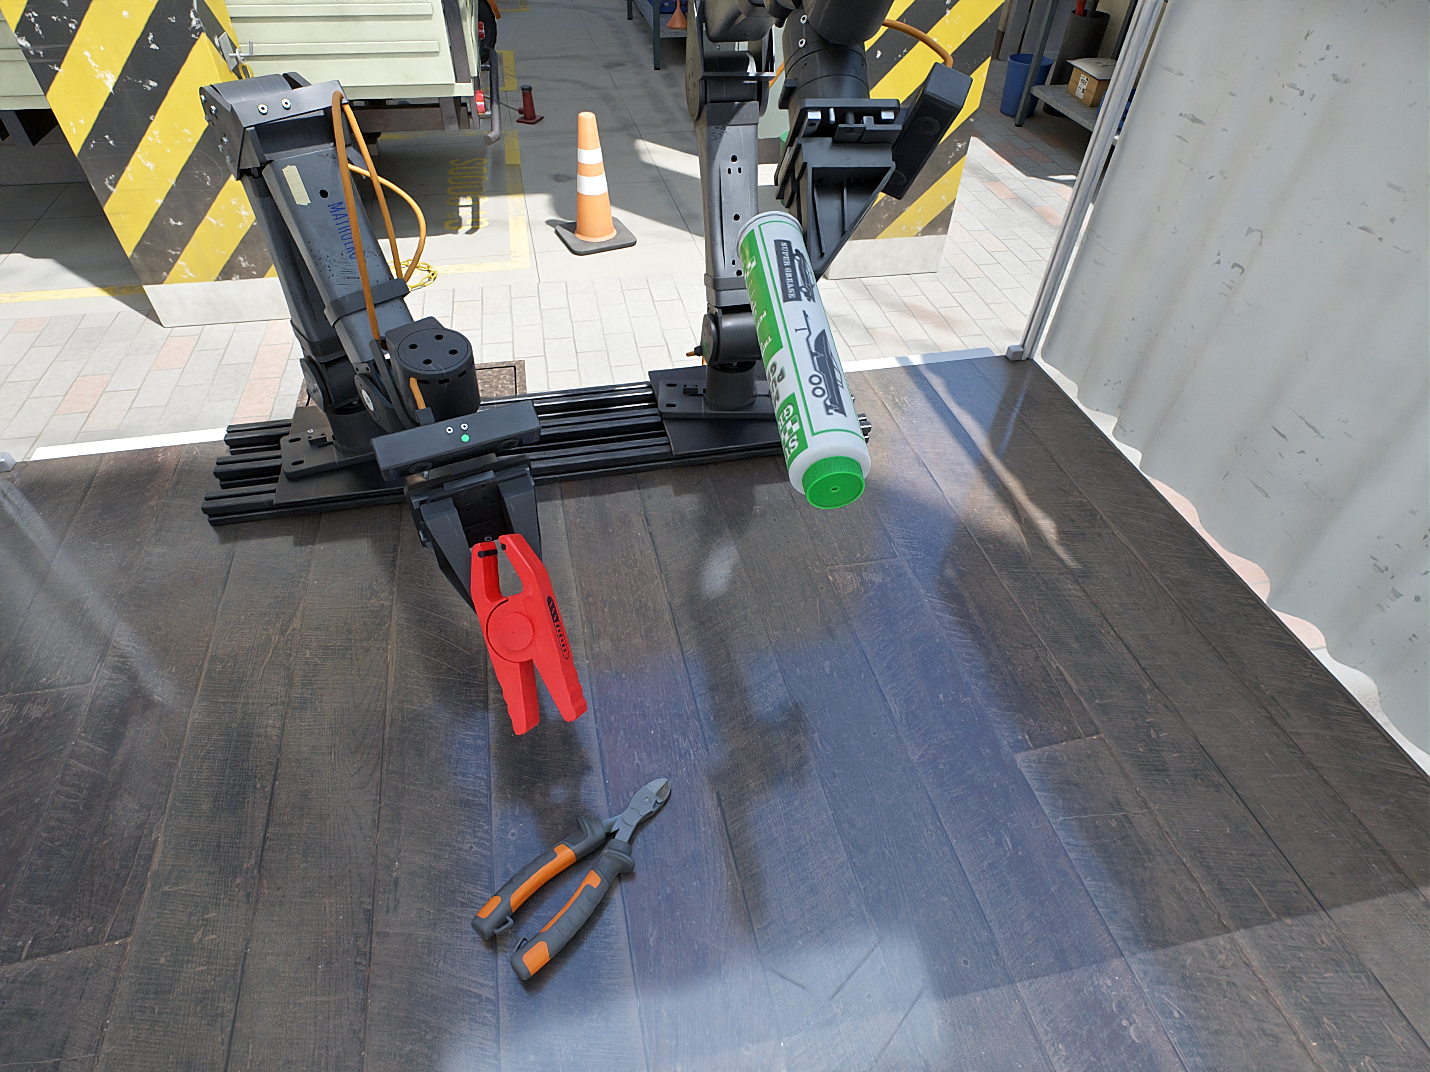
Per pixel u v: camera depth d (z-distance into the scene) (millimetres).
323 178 657
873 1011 581
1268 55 809
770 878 648
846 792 704
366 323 695
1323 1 743
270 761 709
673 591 867
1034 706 774
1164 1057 565
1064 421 1114
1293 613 865
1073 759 734
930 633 835
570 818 679
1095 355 1112
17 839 653
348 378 865
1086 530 955
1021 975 601
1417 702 745
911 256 2979
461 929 613
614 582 874
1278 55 802
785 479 1007
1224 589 893
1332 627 836
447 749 723
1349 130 736
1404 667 768
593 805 688
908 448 1060
